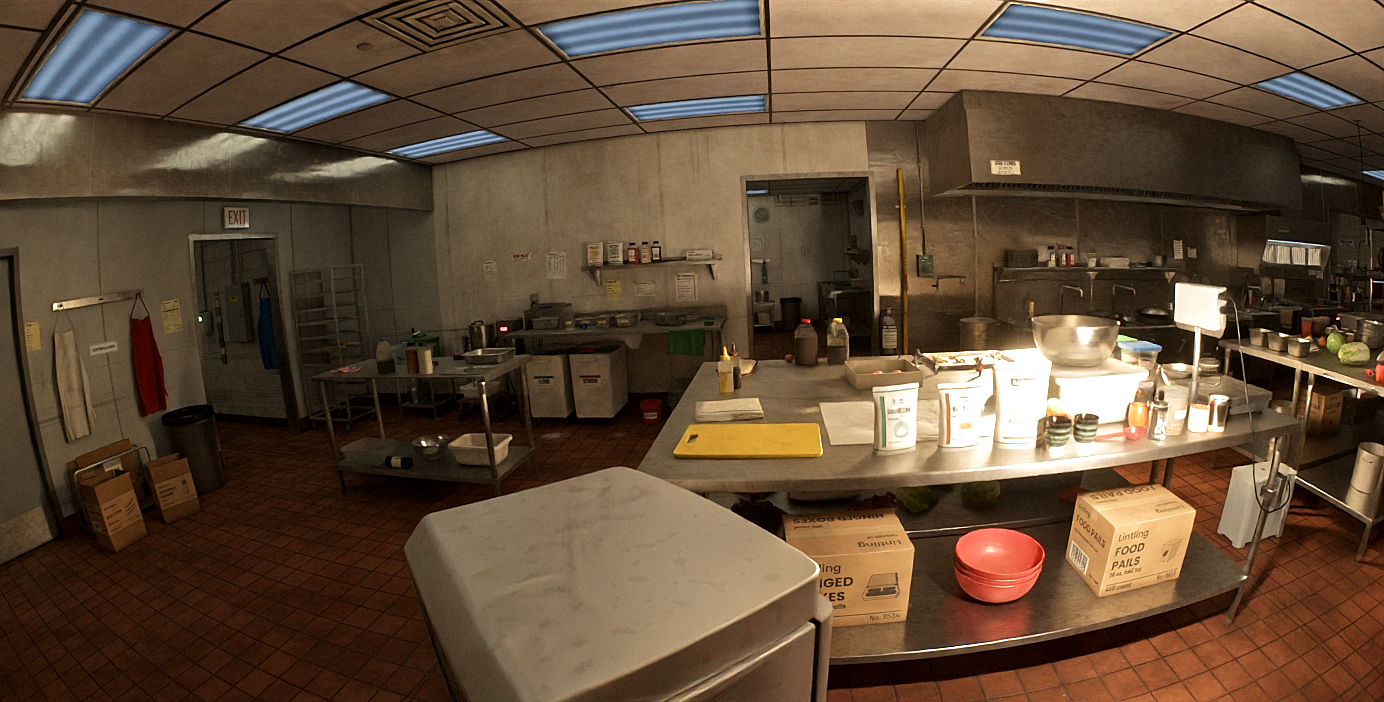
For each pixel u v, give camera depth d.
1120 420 1.557
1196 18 1.773
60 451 2.152
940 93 3.965
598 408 5.089
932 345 5.273
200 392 3.725
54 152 1.482
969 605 1.726
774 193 10.413
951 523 2.354
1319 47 1.411
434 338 5.641
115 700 1.051
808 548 1.752
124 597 1.737
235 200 3.122
